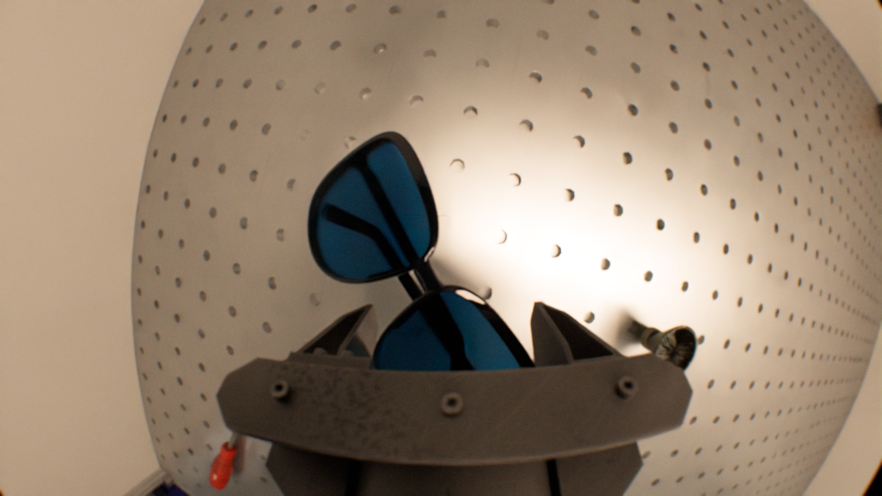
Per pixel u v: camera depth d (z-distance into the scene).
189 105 0.285
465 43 0.249
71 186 0.185
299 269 0.271
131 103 0.244
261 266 0.276
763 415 0.213
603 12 0.233
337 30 0.262
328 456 0.071
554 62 0.241
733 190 0.222
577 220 0.244
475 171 0.252
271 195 0.273
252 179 0.280
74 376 0.186
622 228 0.239
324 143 0.266
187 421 0.303
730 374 0.225
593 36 0.235
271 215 0.273
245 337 0.282
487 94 0.249
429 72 0.254
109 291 0.264
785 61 0.194
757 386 0.217
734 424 0.222
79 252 0.209
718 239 0.227
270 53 0.271
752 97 0.212
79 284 0.211
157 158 0.293
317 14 0.264
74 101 0.157
